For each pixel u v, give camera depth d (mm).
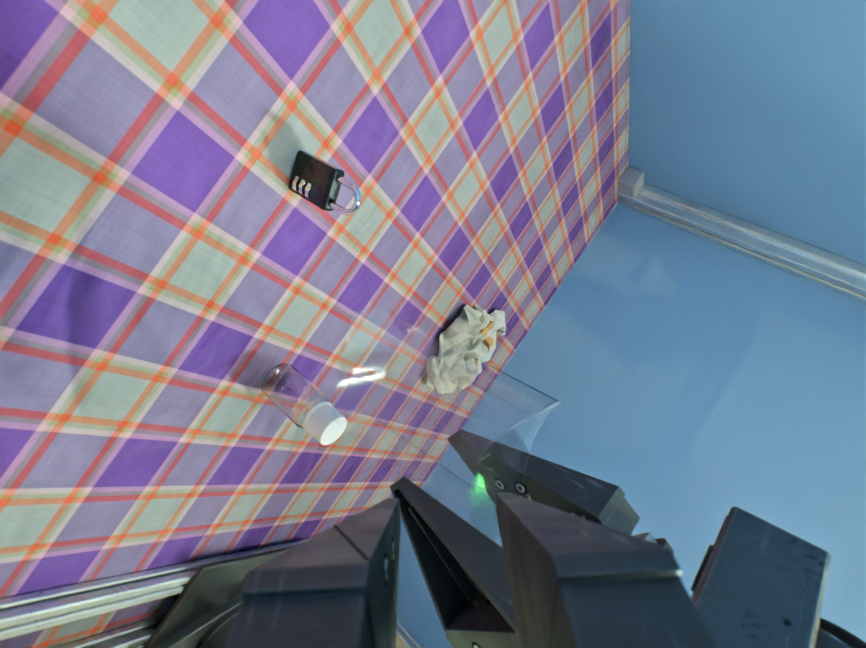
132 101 248
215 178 303
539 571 111
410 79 385
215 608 522
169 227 297
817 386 759
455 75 423
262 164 323
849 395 740
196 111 274
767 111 613
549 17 484
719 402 802
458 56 413
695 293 867
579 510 231
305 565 99
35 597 354
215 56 267
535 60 504
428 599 878
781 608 151
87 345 295
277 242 366
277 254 372
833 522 702
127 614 455
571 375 904
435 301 604
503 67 468
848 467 715
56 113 227
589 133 701
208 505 465
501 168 562
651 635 85
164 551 450
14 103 214
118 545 401
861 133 561
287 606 92
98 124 242
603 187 866
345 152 372
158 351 335
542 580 108
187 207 299
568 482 243
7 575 334
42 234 248
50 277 260
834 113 560
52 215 247
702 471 781
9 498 307
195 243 315
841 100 541
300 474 567
